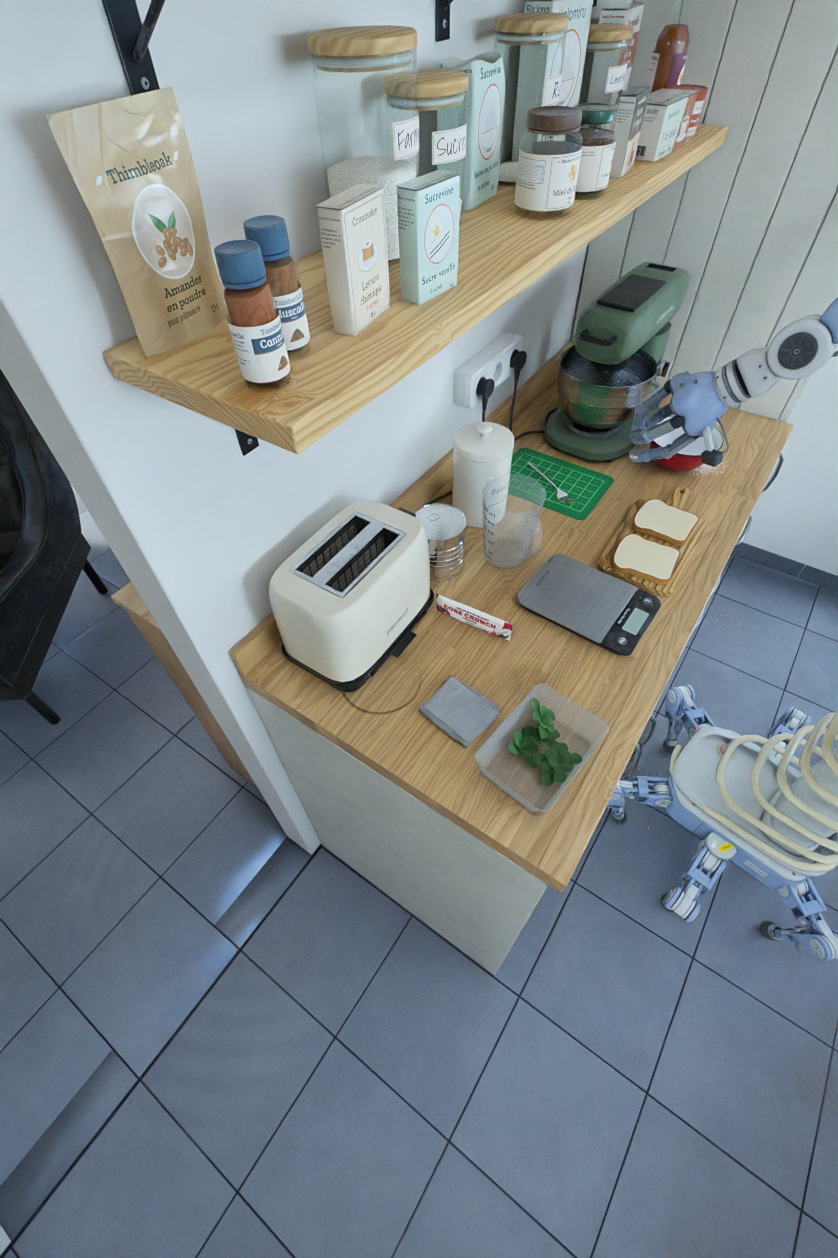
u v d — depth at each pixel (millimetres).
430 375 1066
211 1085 1332
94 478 627
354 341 551
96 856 1676
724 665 2037
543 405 1477
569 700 912
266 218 466
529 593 1033
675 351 1434
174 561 749
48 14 421
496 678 943
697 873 1360
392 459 1084
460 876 1001
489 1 779
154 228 489
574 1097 1298
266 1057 1362
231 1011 1423
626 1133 1257
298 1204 1202
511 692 925
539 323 1363
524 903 886
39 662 1849
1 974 1490
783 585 2272
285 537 919
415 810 894
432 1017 1402
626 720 886
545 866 752
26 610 1791
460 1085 1318
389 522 915
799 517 2140
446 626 1017
